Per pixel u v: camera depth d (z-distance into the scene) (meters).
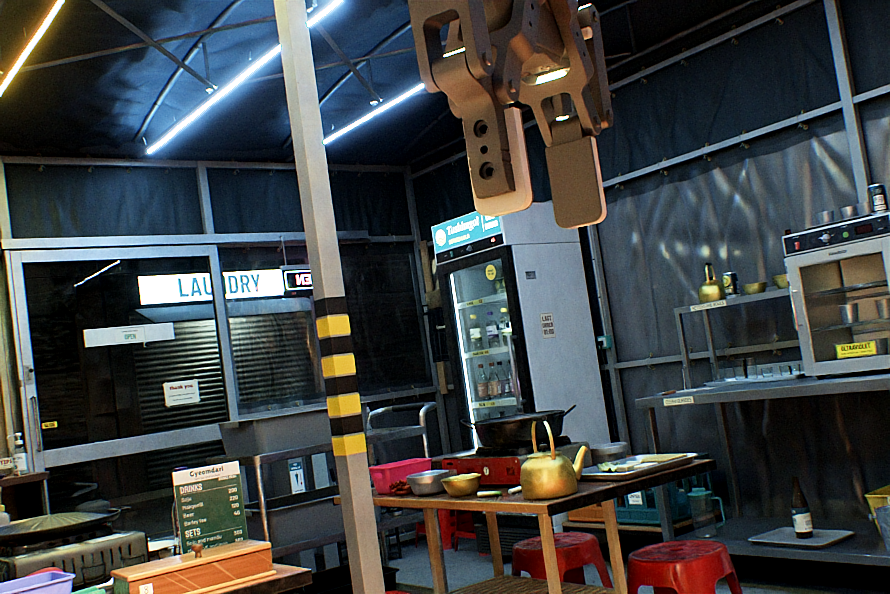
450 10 0.333
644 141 5.026
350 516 2.329
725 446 4.588
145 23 4.218
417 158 6.570
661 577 2.737
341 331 2.364
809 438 4.385
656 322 5.055
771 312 4.503
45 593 1.629
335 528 3.525
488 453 2.788
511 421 2.693
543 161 5.647
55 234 5.240
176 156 5.718
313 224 2.371
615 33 5.135
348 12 4.411
